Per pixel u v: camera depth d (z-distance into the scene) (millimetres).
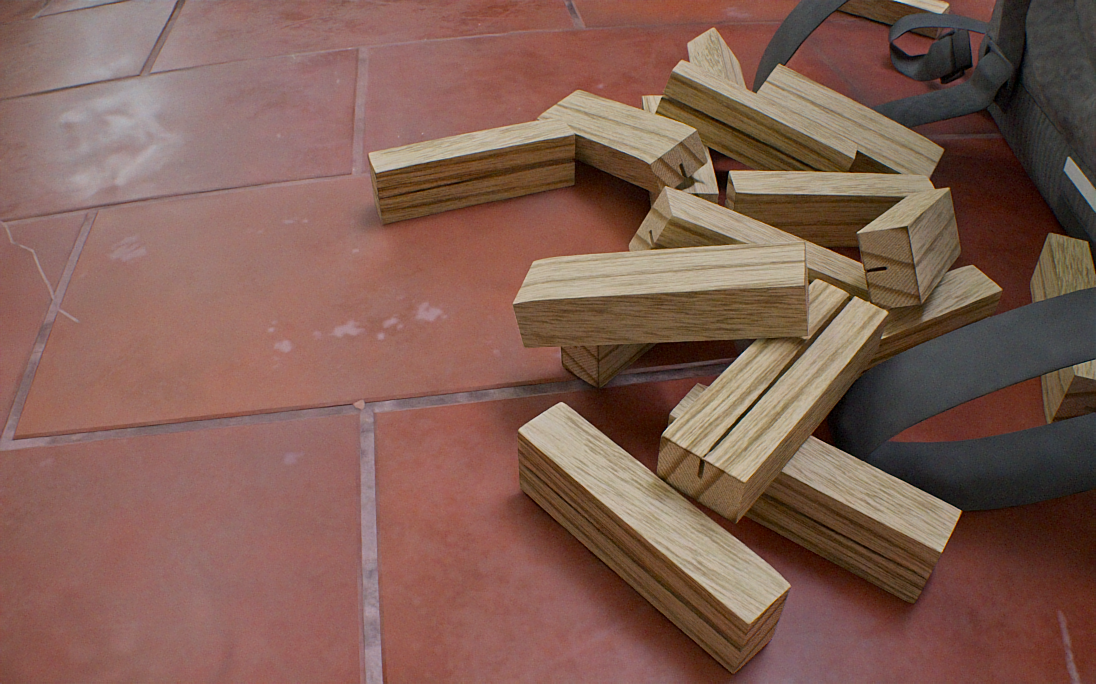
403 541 307
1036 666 264
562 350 362
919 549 268
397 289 406
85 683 263
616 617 285
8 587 288
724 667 271
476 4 658
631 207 452
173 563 298
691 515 275
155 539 305
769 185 412
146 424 347
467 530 310
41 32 673
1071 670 262
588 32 615
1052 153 422
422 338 382
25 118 553
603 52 590
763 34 617
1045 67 402
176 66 597
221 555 301
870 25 637
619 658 274
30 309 401
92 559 298
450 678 269
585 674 270
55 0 731
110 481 324
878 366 313
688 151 418
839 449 317
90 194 475
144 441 340
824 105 459
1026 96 450
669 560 264
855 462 290
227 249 431
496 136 445
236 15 663
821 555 299
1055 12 400
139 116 542
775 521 304
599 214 448
